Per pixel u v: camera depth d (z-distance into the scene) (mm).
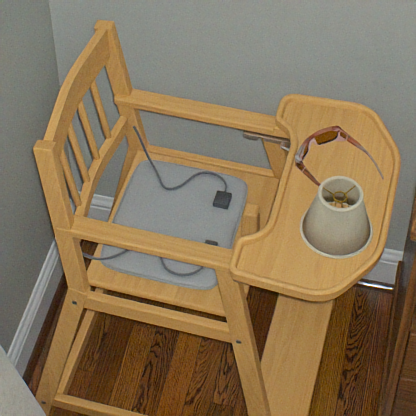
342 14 2276
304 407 2307
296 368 2370
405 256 2494
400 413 2392
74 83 2092
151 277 2198
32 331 2682
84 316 2576
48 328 2761
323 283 1960
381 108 2433
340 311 2794
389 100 2411
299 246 2016
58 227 2088
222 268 2029
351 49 2336
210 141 2643
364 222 1987
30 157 2504
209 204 2313
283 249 2012
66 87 2070
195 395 2639
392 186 2095
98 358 2714
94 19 2458
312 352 2396
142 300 2826
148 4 2388
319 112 2245
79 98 2138
